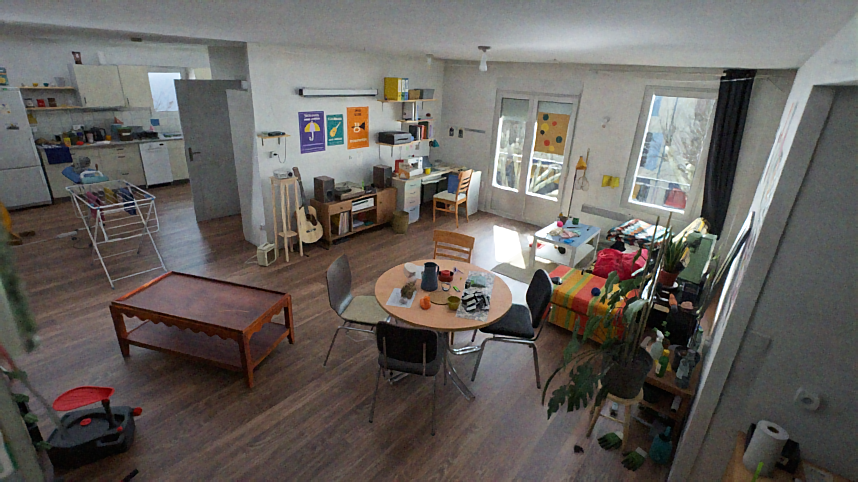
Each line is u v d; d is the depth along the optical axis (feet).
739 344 6.780
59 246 17.229
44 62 21.565
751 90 15.097
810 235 5.908
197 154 19.629
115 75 23.135
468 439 9.138
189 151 19.333
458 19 5.407
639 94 17.781
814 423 6.445
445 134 24.663
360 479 8.128
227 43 16.602
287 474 8.153
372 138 20.688
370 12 5.165
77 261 16.065
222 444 8.719
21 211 20.760
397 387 10.528
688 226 17.116
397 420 9.538
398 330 8.414
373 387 10.487
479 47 10.434
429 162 23.268
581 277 13.553
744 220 16.594
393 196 20.652
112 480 7.866
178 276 12.101
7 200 20.243
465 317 9.309
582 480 8.338
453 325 9.004
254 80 15.291
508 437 9.241
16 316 2.948
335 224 18.615
